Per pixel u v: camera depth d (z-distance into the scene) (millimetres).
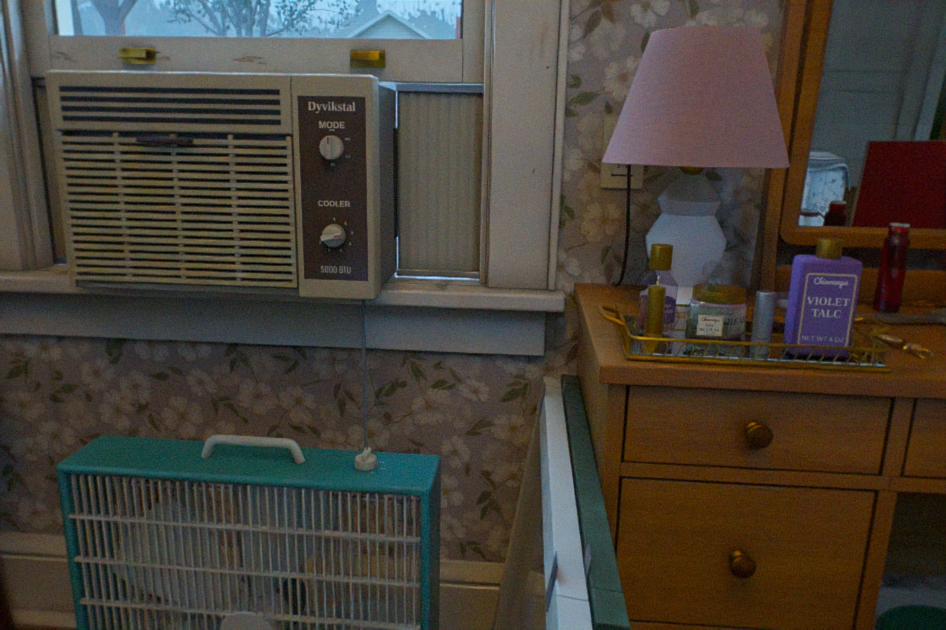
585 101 1140
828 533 780
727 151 868
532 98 1127
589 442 900
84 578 1027
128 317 1273
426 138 1240
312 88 1023
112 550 1113
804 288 738
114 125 1058
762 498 776
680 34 895
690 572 804
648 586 813
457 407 1283
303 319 1248
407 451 1311
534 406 1271
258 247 1110
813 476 765
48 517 1406
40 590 1425
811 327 746
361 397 1293
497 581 1339
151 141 1042
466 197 1258
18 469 1385
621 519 795
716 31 879
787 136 1041
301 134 1039
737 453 766
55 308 1279
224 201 1072
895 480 759
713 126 871
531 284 1199
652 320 765
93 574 1024
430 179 1251
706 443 766
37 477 1386
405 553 967
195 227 1086
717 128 870
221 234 1085
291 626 1013
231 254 1116
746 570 773
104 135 1105
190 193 1074
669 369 737
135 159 1068
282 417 1315
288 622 1066
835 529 778
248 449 1048
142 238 1097
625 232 1185
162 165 1067
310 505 1021
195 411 1326
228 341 1269
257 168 1057
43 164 1292
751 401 751
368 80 1014
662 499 786
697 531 792
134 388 1324
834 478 763
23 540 1410
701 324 760
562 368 1250
